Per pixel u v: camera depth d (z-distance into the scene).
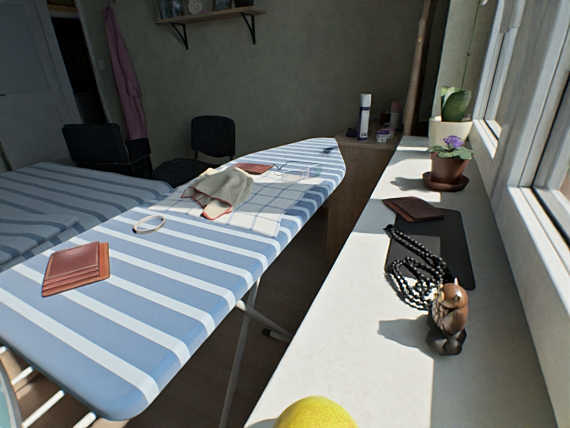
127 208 1.496
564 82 0.405
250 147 2.586
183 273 0.423
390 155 1.372
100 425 1.046
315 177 0.765
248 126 2.505
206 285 0.398
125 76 2.741
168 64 2.597
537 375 0.295
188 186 0.713
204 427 1.036
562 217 0.371
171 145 2.996
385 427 0.260
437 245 0.512
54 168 2.108
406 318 0.372
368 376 0.304
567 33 0.384
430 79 1.794
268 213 0.585
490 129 0.881
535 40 0.465
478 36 1.024
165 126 2.924
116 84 2.802
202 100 2.600
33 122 3.236
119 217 0.593
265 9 2.044
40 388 1.175
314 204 0.630
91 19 2.768
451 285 0.317
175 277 0.415
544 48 0.405
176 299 0.375
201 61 2.440
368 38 1.847
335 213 1.632
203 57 2.416
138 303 0.370
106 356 0.301
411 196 0.693
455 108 0.893
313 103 2.179
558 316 0.249
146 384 0.275
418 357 0.322
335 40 1.935
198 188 0.673
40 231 1.189
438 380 0.297
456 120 0.941
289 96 2.237
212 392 1.152
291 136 2.369
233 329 1.434
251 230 0.528
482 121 1.006
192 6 2.133
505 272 0.444
